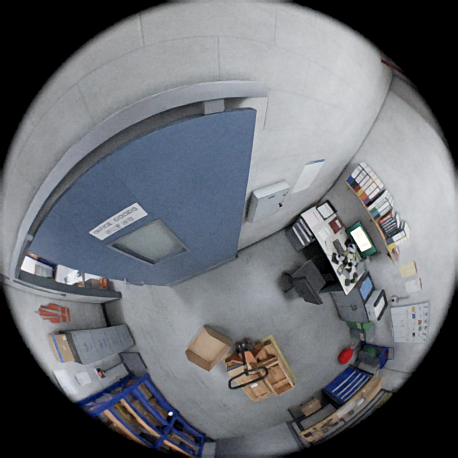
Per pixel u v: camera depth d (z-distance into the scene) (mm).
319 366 1184
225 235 1104
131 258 719
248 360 1158
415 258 432
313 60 151
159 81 175
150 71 134
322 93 316
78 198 241
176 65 149
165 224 618
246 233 1619
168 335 1626
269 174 794
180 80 199
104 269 649
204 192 560
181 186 471
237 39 102
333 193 1657
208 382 1213
